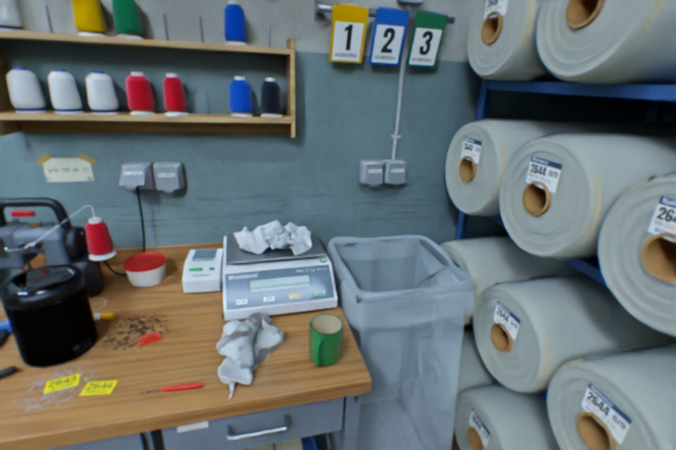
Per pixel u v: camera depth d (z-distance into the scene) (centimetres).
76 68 106.5
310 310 108.8
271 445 128.9
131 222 126.3
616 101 157.6
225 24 105.2
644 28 68.3
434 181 149.9
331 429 91.1
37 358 82.1
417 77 132.3
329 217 144.2
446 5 125.6
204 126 119.5
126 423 72.4
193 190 127.5
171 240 132.0
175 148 121.0
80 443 74.4
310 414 87.4
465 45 132.3
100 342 92.4
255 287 104.1
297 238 118.2
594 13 75.4
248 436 80.2
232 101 112.1
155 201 125.7
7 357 86.3
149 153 119.7
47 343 81.5
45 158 112.8
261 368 86.5
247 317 101.9
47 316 79.7
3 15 91.2
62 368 83.9
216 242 135.9
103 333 95.5
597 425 86.4
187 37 110.5
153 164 121.2
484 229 165.4
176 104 108.3
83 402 75.6
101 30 98.4
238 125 121.9
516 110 147.2
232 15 103.6
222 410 77.2
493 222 165.2
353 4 113.9
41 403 75.0
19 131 106.7
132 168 114.4
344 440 94.5
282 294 104.8
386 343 176.2
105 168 118.1
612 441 77.5
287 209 138.6
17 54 102.0
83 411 73.7
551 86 104.3
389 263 159.4
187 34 110.2
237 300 101.3
